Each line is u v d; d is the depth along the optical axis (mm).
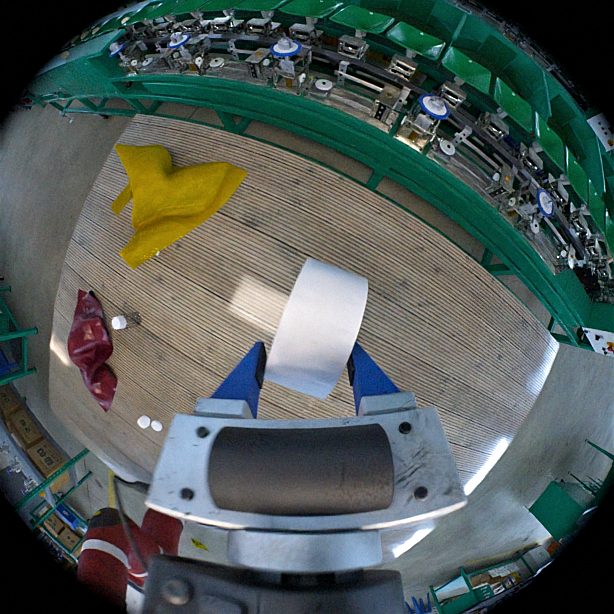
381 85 730
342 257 544
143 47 463
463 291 546
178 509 65
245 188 532
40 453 936
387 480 65
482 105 474
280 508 65
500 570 1380
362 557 50
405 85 471
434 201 789
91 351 553
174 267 551
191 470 81
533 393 572
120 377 581
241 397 130
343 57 464
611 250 367
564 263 548
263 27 403
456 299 549
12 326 1145
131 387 583
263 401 577
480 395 572
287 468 70
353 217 536
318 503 64
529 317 549
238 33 466
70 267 553
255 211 537
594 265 517
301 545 52
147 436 598
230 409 119
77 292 560
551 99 395
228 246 545
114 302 561
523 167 469
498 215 604
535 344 556
